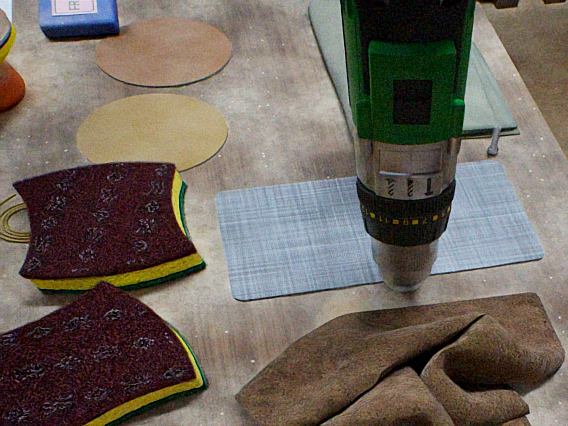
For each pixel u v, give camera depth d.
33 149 0.450
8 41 0.428
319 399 0.326
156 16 0.536
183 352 0.340
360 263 0.403
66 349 0.339
